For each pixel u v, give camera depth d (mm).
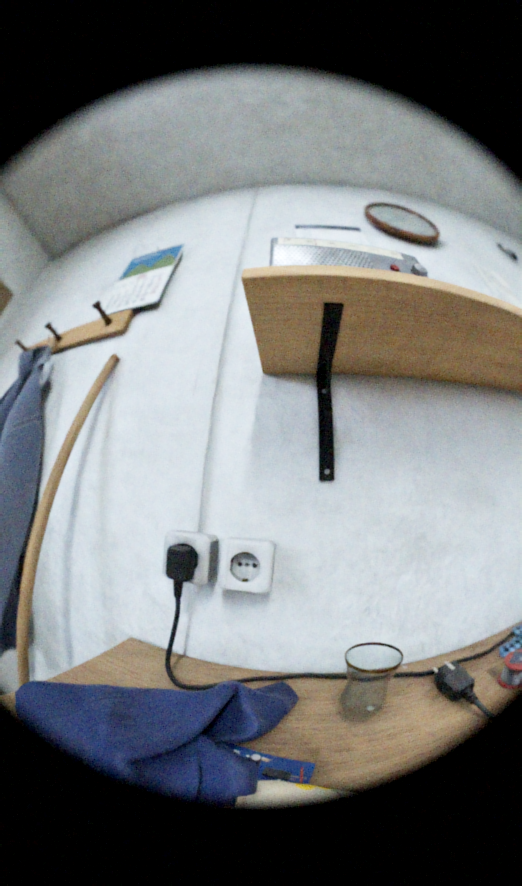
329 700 161
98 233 966
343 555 290
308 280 213
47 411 472
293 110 371
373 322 255
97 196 724
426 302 204
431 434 321
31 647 271
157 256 571
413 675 167
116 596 309
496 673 89
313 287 221
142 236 739
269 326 286
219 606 289
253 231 589
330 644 247
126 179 676
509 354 226
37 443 407
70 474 399
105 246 807
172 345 457
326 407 322
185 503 347
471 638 192
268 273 215
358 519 302
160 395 419
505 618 181
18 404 377
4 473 317
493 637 166
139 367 453
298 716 139
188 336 458
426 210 597
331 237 519
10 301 819
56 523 369
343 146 518
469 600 220
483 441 298
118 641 279
